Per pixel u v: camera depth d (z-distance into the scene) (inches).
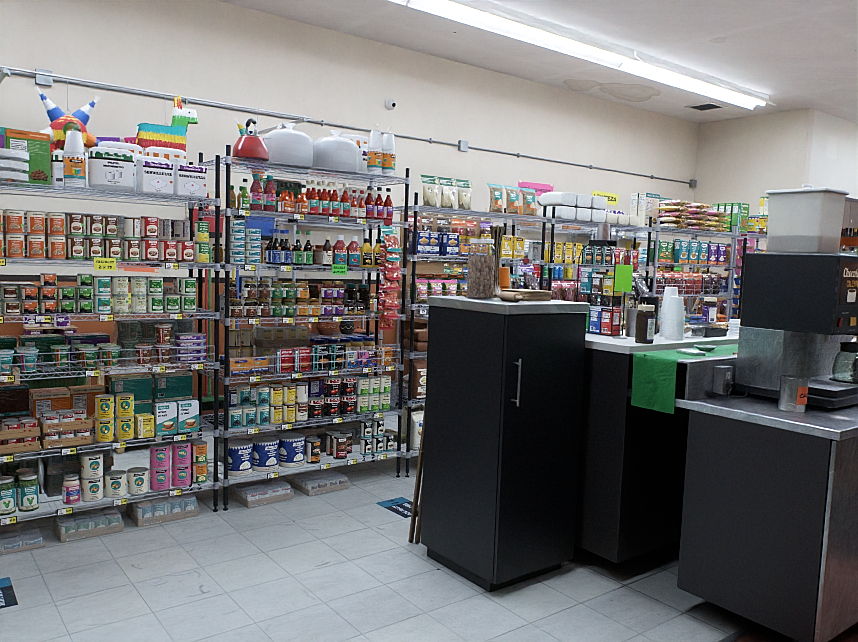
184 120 181.90
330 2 220.67
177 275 223.22
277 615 113.15
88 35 201.70
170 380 160.62
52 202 200.22
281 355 164.06
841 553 102.18
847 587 104.66
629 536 129.70
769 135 353.68
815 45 245.65
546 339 122.87
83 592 118.43
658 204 252.61
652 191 365.12
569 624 113.57
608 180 343.50
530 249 226.86
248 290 157.36
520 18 222.95
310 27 242.39
